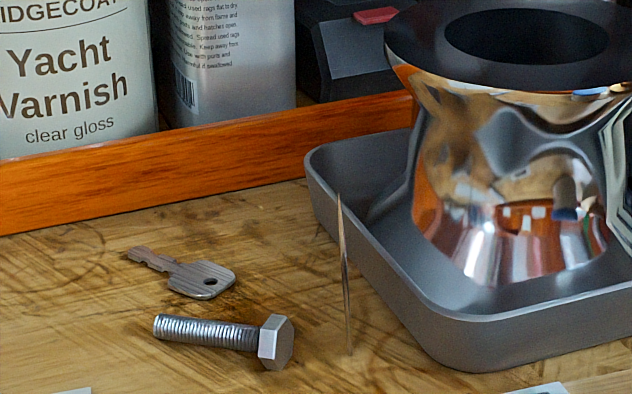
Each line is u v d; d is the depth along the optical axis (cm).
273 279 46.1
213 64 52.0
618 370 40.5
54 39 48.0
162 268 46.4
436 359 40.5
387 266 41.8
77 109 49.8
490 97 38.5
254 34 52.0
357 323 43.3
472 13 45.0
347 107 52.9
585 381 37.9
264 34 52.2
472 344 38.9
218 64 52.1
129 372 40.8
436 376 40.3
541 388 37.4
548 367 40.7
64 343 42.4
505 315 38.4
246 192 52.7
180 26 52.1
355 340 42.3
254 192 52.7
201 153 50.9
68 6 47.7
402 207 45.0
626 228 43.5
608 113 39.5
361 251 44.4
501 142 40.5
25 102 49.0
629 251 43.1
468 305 42.0
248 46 52.2
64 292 45.5
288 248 48.2
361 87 60.6
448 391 39.6
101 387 40.0
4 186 48.1
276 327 39.8
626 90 38.8
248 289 45.5
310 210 51.1
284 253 47.9
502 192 41.3
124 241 49.0
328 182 50.7
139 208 51.1
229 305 44.5
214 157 51.3
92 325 43.4
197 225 50.1
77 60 48.9
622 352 41.4
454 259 42.4
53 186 48.9
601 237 42.6
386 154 51.5
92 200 49.9
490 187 41.4
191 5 50.8
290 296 45.0
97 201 50.1
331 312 43.9
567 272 41.7
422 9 45.5
